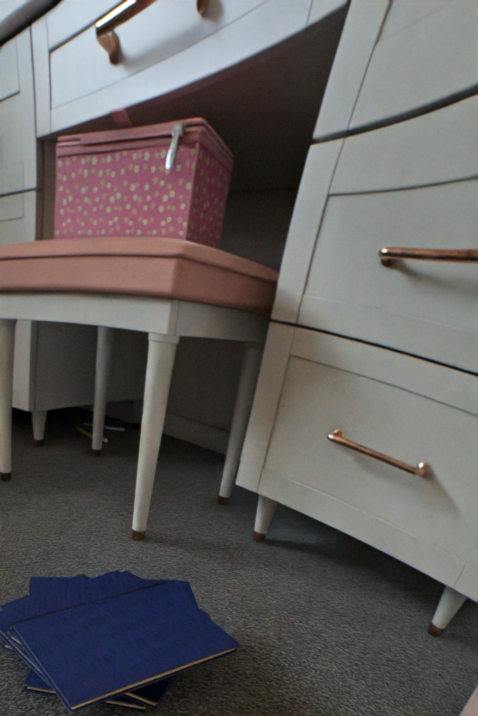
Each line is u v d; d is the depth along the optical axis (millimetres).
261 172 701
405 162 397
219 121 558
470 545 542
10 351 766
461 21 359
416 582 806
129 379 1162
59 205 577
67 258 554
